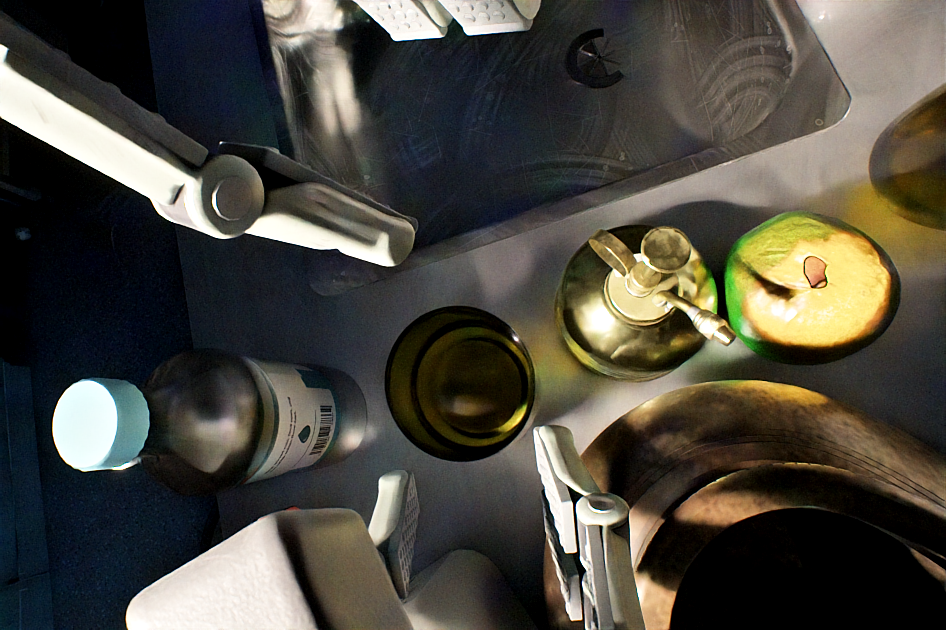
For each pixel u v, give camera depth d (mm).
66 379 1579
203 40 500
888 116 334
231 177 103
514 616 298
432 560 357
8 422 1437
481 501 356
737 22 406
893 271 263
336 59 619
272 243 438
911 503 180
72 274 1649
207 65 493
